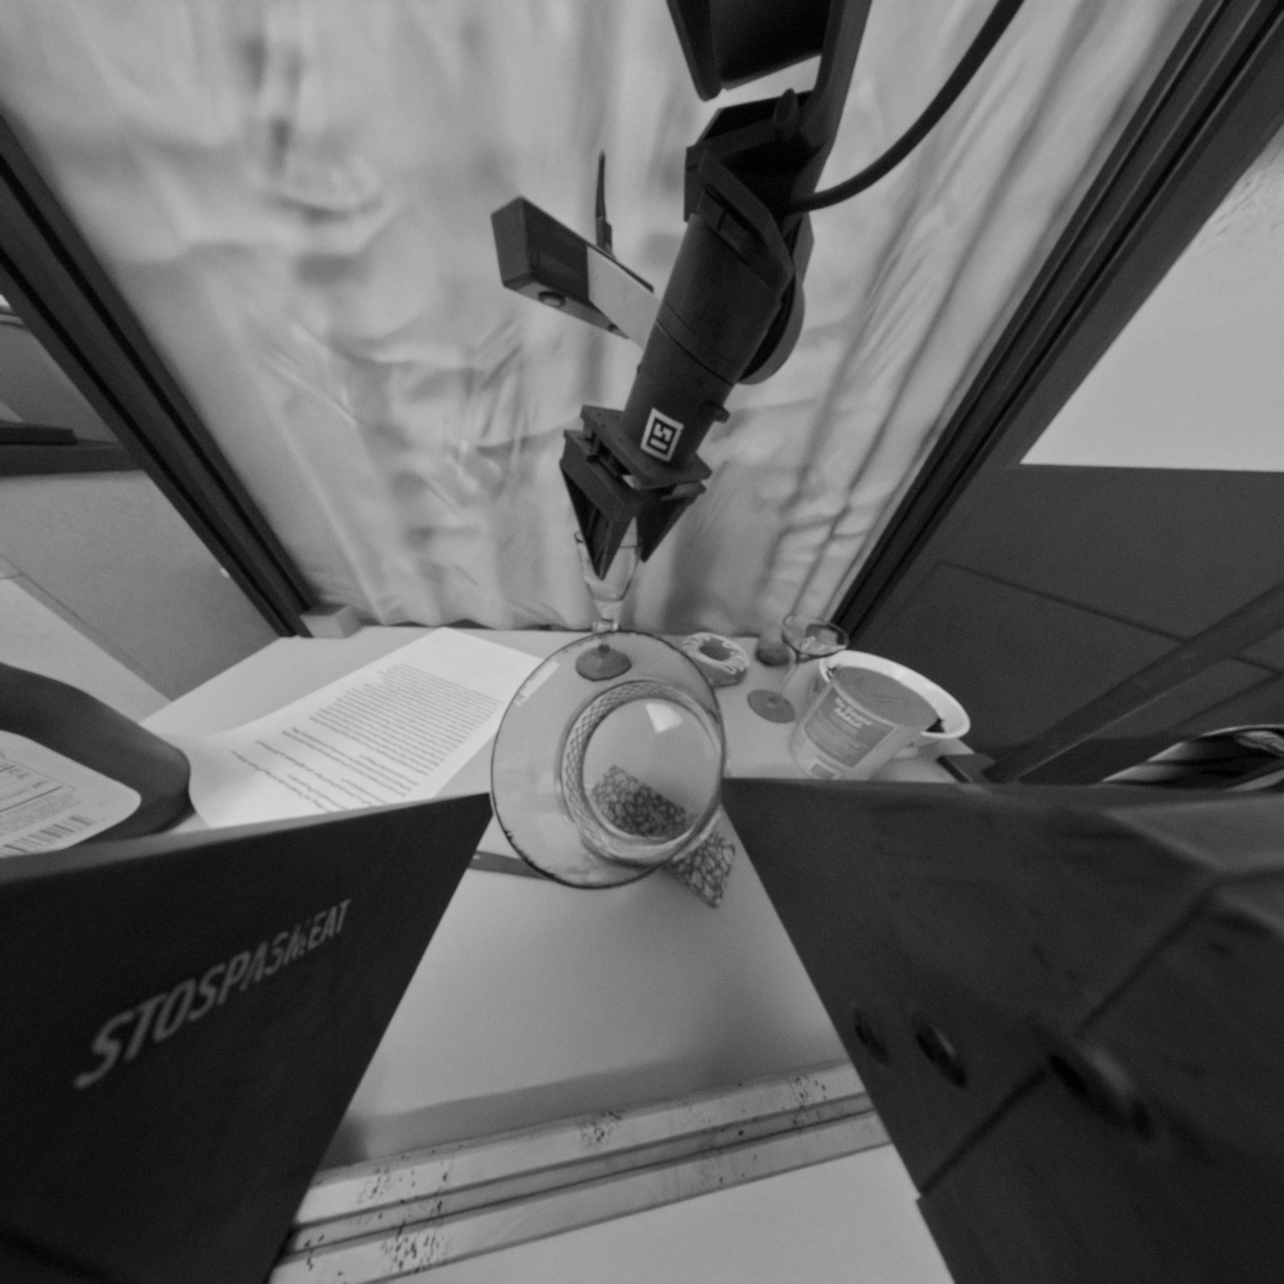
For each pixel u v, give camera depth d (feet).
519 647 1.346
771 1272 0.348
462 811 0.267
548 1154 0.359
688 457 0.670
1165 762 1.400
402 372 0.922
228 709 0.914
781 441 1.108
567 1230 0.327
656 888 0.646
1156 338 2.202
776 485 1.195
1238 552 1.894
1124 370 2.335
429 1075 0.431
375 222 0.741
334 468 1.033
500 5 0.600
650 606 1.514
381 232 0.748
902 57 0.670
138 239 0.723
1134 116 0.715
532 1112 0.415
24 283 0.647
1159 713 2.171
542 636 1.443
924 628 3.722
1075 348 2.548
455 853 0.253
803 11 0.329
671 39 0.629
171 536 2.191
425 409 0.966
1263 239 1.852
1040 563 2.736
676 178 0.748
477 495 1.087
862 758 0.792
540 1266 0.338
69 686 0.526
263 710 0.924
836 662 1.293
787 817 0.218
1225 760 1.462
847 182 0.310
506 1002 0.494
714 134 0.439
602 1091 0.435
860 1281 0.349
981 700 3.168
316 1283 0.294
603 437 0.610
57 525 1.726
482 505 1.110
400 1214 0.329
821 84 0.341
